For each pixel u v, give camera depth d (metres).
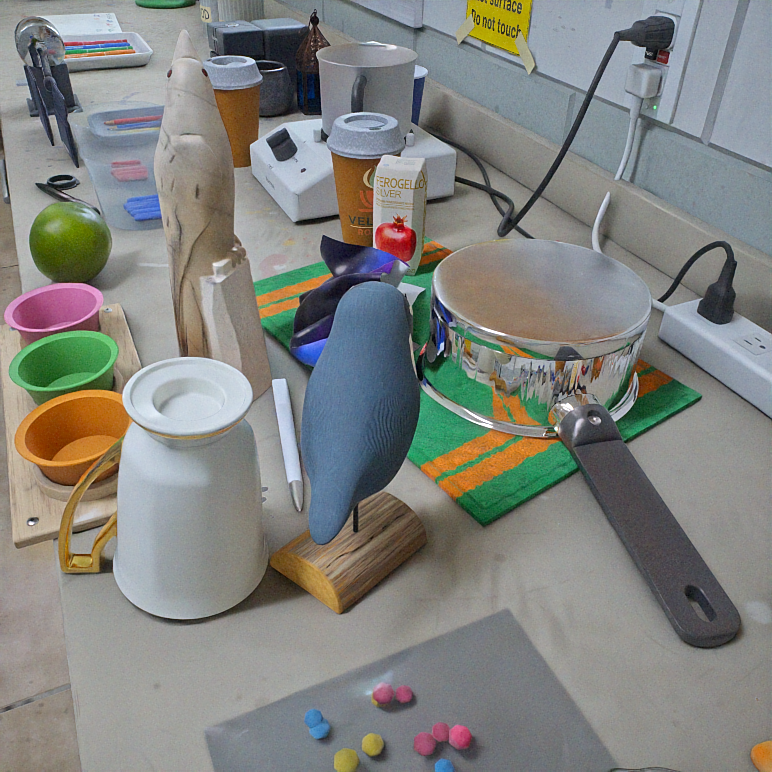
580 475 0.491
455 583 0.417
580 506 0.468
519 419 0.512
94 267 0.665
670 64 0.697
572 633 0.392
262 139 0.889
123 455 0.356
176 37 1.555
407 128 0.839
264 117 1.116
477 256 0.571
